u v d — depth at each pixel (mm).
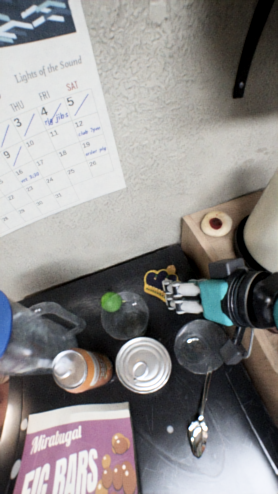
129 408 268
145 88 211
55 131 216
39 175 255
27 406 285
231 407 249
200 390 273
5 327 176
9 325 178
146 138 271
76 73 171
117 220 390
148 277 409
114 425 249
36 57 151
